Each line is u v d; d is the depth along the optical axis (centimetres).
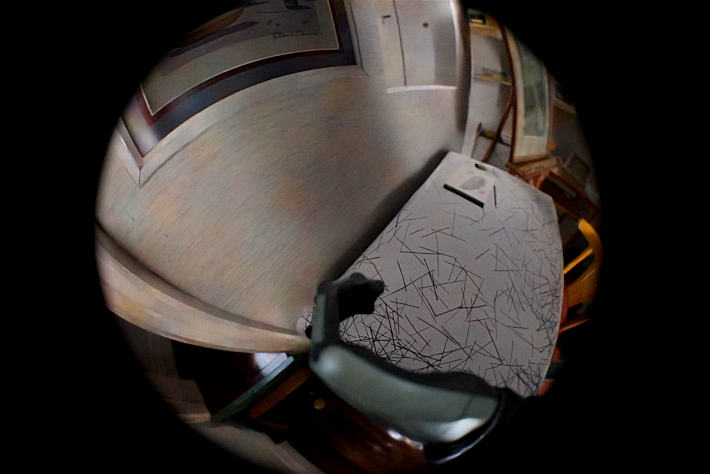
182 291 14.1
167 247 11.4
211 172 13.2
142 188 7.1
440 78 57.6
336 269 44.2
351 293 11.5
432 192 45.8
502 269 25.9
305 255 31.8
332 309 9.3
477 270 27.8
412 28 44.0
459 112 75.3
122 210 5.4
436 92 41.2
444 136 67.3
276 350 37.9
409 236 37.4
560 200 53.8
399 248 35.8
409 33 48.1
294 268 31.0
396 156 40.5
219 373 35.6
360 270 33.8
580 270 47.2
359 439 40.6
